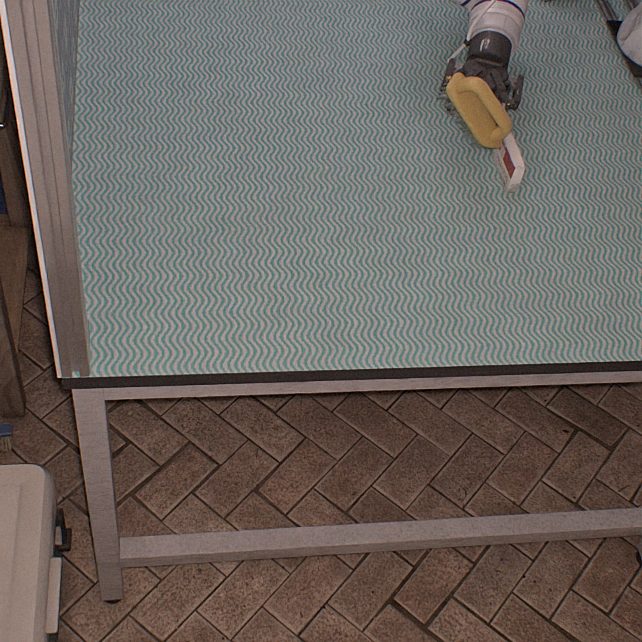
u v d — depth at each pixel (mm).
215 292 1502
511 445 2429
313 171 1702
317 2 2030
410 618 2115
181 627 2040
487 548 2243
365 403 2451
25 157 1044
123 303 1467
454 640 2091
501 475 2366
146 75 1813
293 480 2289
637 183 1787
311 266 1561
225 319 1471
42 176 1068
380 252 1599
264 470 2296
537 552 2252
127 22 1908
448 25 2035
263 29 1947
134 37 1881
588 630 2142
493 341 1508
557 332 1535
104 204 1592
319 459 2333
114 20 1907
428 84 1899
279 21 1971
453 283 1575
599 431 2486
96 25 1890
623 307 1587
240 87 1824
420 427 2427
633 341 1543
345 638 2065
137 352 1414
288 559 2162
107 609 2042
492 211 1693
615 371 1536
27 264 2410
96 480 1631
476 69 1696
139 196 1613
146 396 1450
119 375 1385
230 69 1854
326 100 1830
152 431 2327
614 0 2175
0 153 2275
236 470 2287
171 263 1529
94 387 1399
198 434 2337
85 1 1935
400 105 1847
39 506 1749
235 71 1852
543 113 1885
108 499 1688
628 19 1997
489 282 1586
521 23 1734
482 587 2176
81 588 2064
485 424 2456
